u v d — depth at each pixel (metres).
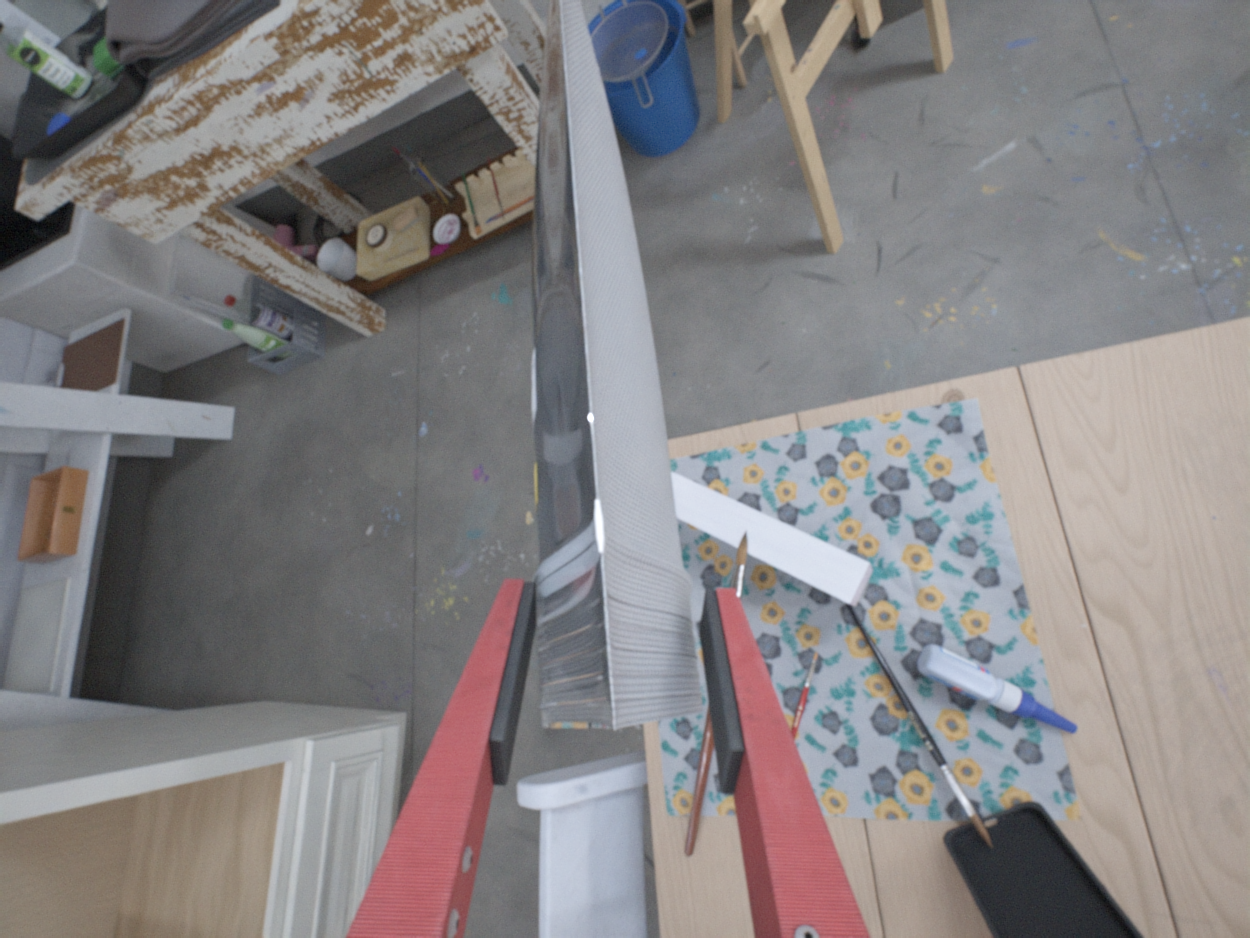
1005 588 0.498
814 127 1.492
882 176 1.395
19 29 1.232
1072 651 0.472
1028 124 1.291
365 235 1.894
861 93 1.462
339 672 1.701
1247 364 0.469
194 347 2.210
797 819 0.073
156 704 1.972
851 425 0.576
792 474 0.587
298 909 1.156
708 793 0.553
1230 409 0.467
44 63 1.194
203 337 2.151
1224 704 0.431
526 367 1.680
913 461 0.547
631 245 0.138
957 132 1.348
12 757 1.022
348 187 2.182
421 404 1.805
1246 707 0.426
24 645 1.690
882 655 0.522
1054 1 1.328
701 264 1.532
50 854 1.301
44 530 1.777
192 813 1.375
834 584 0.483
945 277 1.289
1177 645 0.448
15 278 1.849
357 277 1.904
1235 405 0.466
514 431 1.647
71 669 1.622
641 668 0.088
